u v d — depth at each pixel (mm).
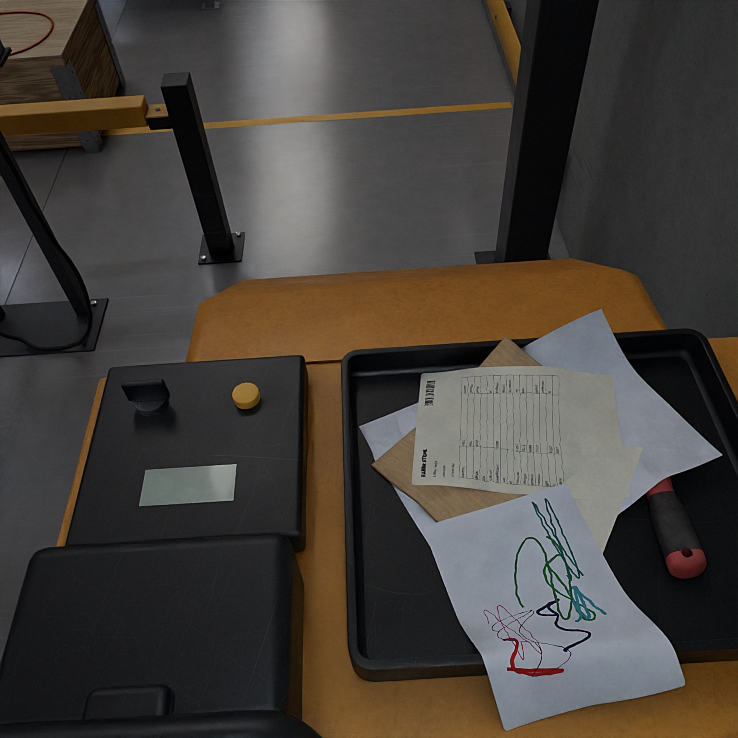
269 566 547
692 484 676
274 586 538
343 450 684
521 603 609
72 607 534
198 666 502
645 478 661
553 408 725
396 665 553
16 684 500
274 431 702
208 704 485
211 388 741
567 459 695
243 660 503
